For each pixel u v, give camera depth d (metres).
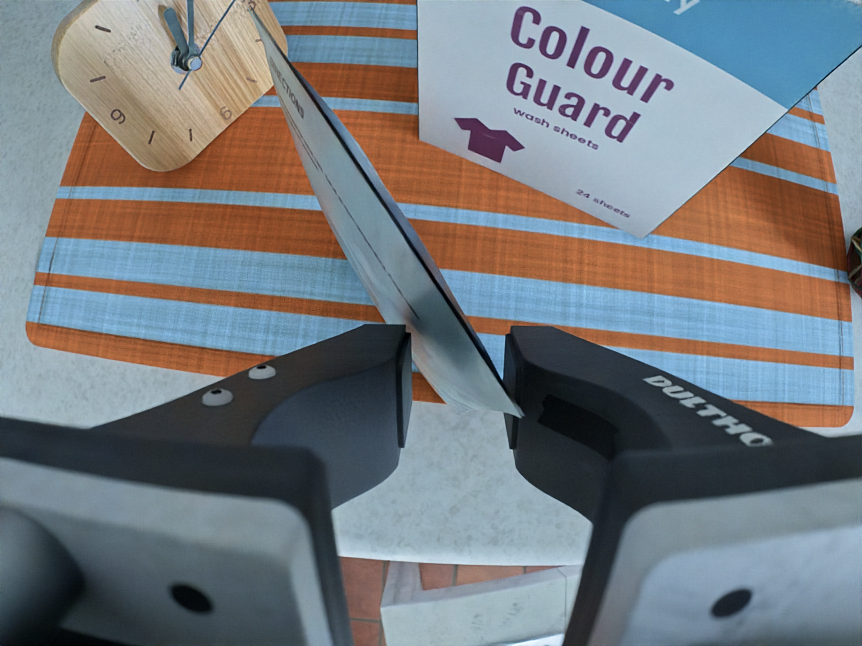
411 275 0.081
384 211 0.076
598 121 0.153
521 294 0.206
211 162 0.217
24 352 0.202
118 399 0.199
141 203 0.213
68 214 0.212
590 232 0.212
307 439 0.069
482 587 0.618
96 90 0.158
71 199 0.214
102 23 0.144
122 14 0.147
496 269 0.208
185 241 0.210
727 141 0.130
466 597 0.587
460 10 0.132
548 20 0.122
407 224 0.086
